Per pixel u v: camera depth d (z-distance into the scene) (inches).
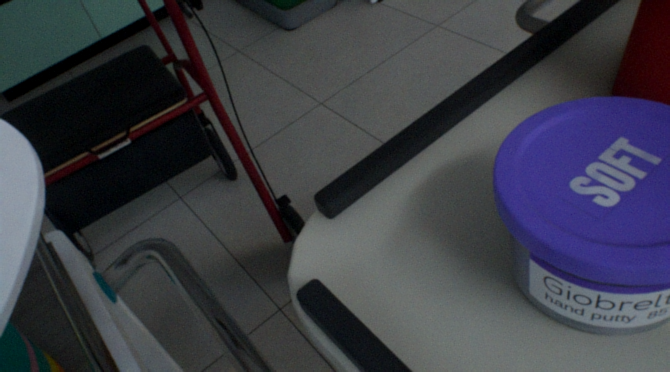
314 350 52.84
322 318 8.27
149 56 54.54
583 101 8.12
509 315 8.17
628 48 10.07
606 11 12.81
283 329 55.14
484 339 8.00
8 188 2.57
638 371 7.25
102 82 52.97
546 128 7.97
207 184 72.54
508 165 7.57
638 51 9.61
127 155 50.99
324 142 73.37
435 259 9.12
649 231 6.48
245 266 61.70
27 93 99.98
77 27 97.96
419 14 90.30
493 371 7.65
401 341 8.25
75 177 49.42
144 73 52.44
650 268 6.13
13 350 13.76
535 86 11.54
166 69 52.22
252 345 15.77
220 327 16.23
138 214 71.36
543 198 7.13
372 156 10.42
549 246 6.59
